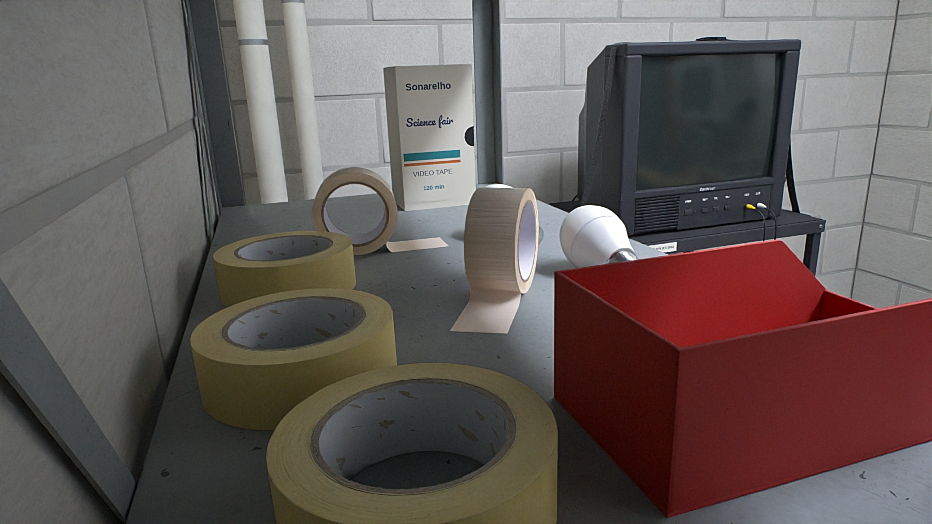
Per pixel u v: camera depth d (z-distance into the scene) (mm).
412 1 1722
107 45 365
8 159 206
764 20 2113
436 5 1746
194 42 821
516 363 382
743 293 362
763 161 1572
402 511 199
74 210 270
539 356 391
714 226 1574
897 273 2415
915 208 2316
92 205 294
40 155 235
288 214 841
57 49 272
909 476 265
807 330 242
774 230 1560
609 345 272
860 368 258
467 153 841
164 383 400
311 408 264
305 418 256
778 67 1509
